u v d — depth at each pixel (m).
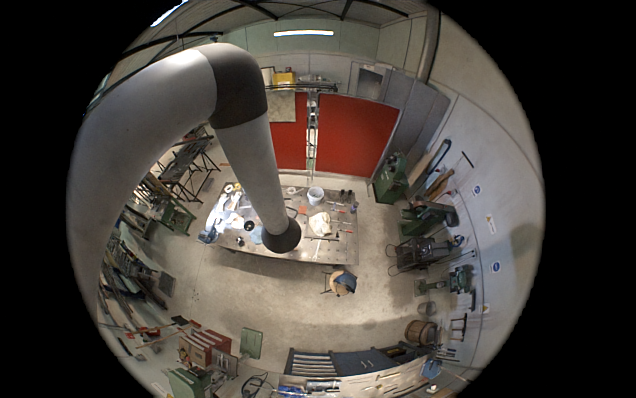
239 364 0.927
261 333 1.543
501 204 0.571
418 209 1.650
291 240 0.891
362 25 2.216
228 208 1.747
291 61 2.766
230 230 1.595
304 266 2.187
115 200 0.063
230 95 0.184
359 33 2.687
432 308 1.443
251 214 1.715
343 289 1.461
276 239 0.835
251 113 0.246
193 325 1.390
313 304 1.868
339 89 3.471
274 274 2.110
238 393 0.510
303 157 2.595
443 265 1.622
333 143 2.240
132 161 0.075
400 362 0.871
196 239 2.357
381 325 1.602
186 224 2.325
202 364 0.667
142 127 0.069
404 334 1.425
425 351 0.753
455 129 1.309
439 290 1.524
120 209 0.080
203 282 1.935
